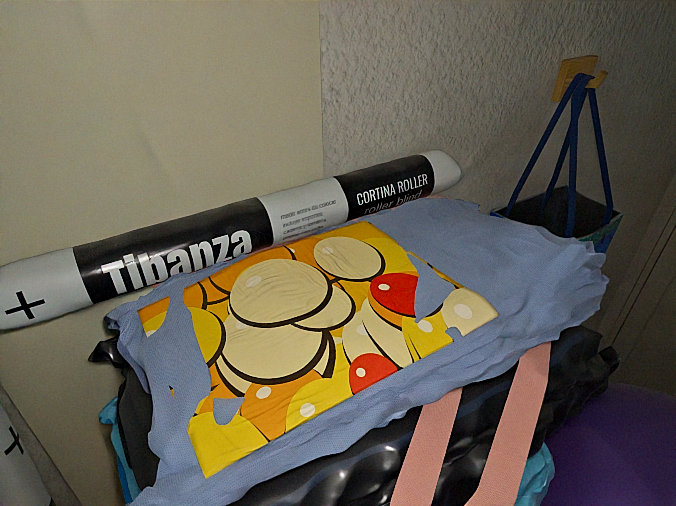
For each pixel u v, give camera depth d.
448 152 0.751
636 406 0.748
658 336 1.451
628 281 1.479
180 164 0.507
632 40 0.849
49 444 0.604
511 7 0.659
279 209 0.537
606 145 0.999
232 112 0.508
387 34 0.579
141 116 0.462
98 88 0.430
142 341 0.382
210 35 0.457
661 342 1.448
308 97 0.546
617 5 0.776
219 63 0.475
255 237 0.528
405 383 0.332
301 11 0.491
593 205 0.923
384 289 0.402
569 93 0.764
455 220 0.502
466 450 0.386
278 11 0.479
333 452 0.320
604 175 0.824
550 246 0.431
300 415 0.303
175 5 0.429
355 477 0.356
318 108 0.561
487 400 0.409
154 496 0.274
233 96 0.500
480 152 0.793
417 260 0.436
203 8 0.442
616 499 0.640
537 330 0.399
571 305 0.416
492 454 0.344
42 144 0.430
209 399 0.316
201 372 0.336
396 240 0.468
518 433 0.356
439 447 0.337
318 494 0.343
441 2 0.595
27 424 0.573
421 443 0.336
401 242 0.464
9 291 0.423
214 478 0.280
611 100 0.917
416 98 0.657
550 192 0.948
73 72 0.414
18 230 0.456
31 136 0.422
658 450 0.669
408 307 0.381
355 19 0.546
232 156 0.534
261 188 0.576
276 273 0.420
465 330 0.362
